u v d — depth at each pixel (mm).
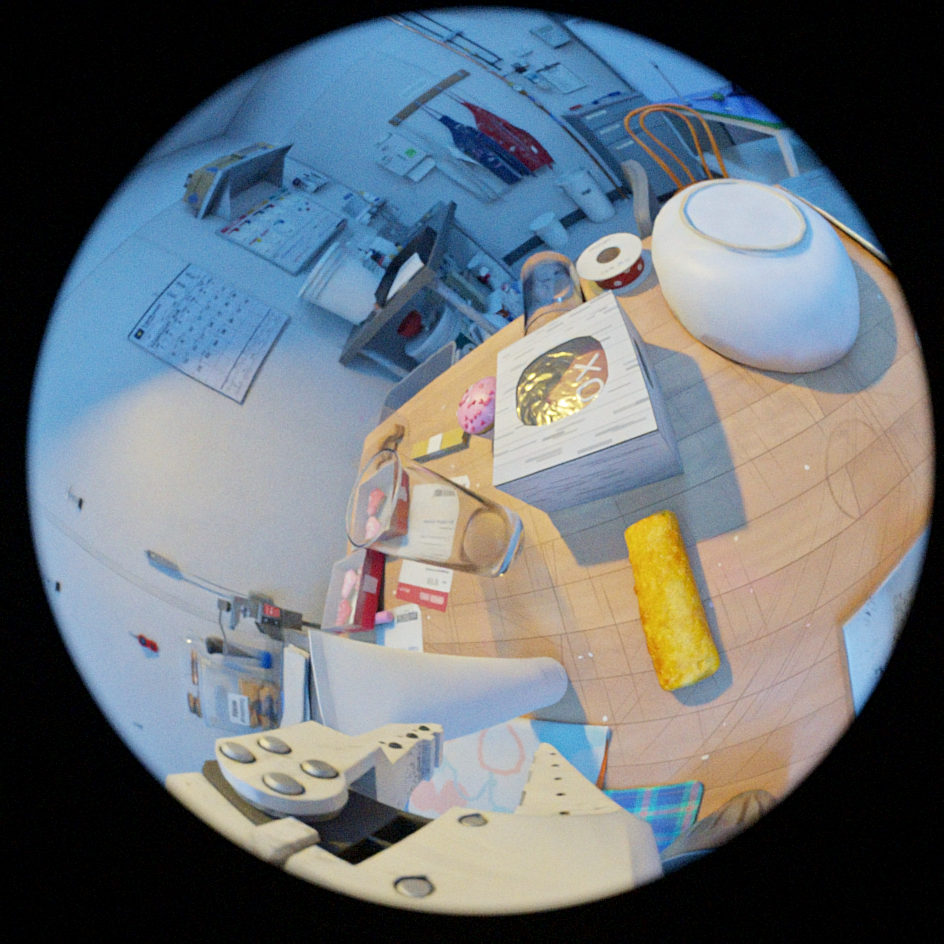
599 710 164
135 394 611
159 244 633
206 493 790
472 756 196
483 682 149
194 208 778
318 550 1040
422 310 1974
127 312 548
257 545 878
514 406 241
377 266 1462
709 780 76
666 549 163
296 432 1121
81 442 372
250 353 1026
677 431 208
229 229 984
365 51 550
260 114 804
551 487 221
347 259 1148
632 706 151
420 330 1529
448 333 1443
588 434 186
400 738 69
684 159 1098
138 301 593
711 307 165
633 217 1698
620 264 271
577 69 782
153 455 654
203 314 870
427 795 191
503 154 1599
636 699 152
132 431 590
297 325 1246
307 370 1232
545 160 1591
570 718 173
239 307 1013
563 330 235
